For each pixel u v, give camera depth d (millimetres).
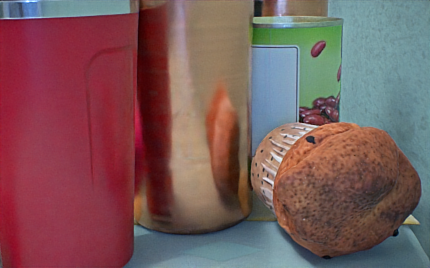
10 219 272
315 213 272
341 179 266
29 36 244
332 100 387
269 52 370
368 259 300
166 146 322
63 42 248
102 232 280
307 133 299
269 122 380
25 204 267
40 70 249
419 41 466
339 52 387
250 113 342
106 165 274
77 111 259
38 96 252
